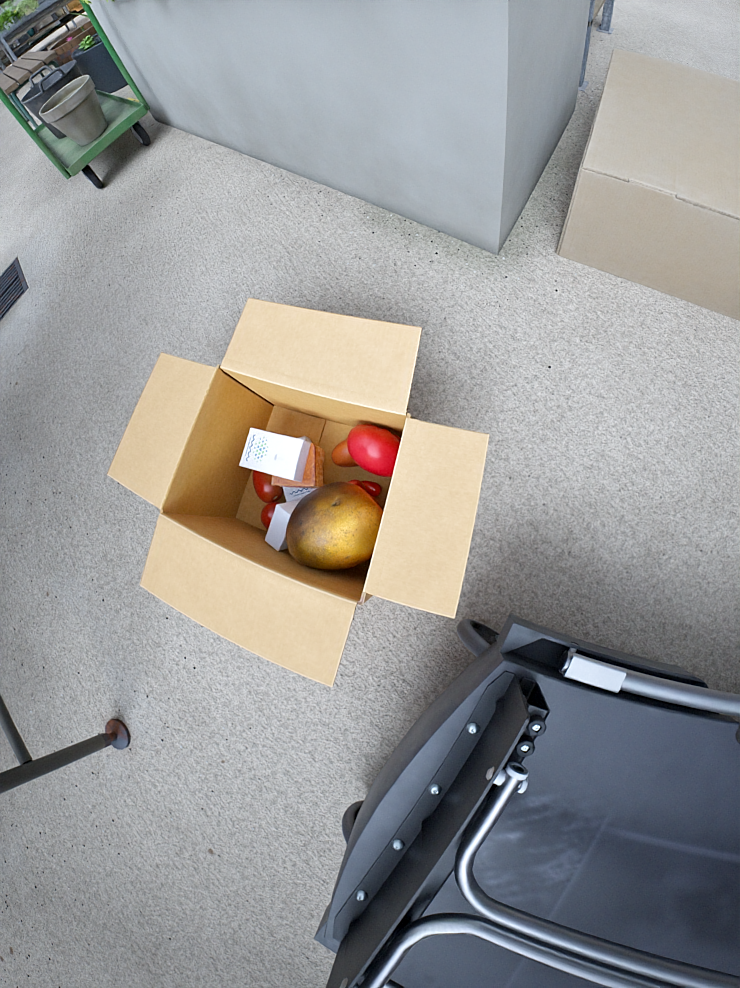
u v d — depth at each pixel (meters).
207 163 1.264
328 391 0.489
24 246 1.232
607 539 0.470
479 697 0.251
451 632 0.431
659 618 0.372
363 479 0.596
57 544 0.551
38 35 6.064
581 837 0.123
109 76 1.940
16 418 0.756
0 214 1.471
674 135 0.616
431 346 0.737
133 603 0.483
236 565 0.363
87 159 1.185
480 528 0.524
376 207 0.986
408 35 0.545
